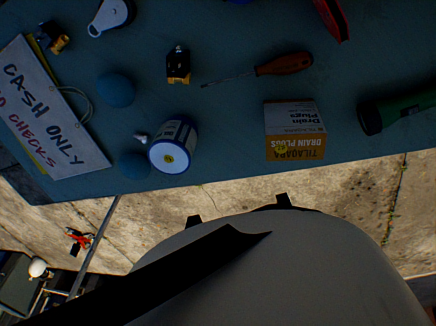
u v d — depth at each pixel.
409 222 1.739
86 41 0.400
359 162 1.435
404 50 0.327
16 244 3.463
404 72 0.350
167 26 0.371
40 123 0.532
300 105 0.403
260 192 1.732
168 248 0.054
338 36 0.282
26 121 0.535
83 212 2.288
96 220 2.342
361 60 0.356
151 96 0.462
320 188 1.627
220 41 0.378
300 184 1.629
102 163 0.587
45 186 0.723
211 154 0.536
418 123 0.404
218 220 0.058
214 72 0.415
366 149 0.466
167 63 0.373
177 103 0.466
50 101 0.484
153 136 0.526
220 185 1.741
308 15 0.328
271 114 0.395
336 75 0.382
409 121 0.406
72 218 2.415
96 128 0.533
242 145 0.509
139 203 2.024
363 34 0.328
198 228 0.057
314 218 0.052
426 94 0.332
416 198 1.556
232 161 0.541
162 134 0.424
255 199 1.786
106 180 0.648
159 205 1.998
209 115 0.473
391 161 1.387
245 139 0.498
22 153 0.634
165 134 0.422
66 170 0.632
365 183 1.538
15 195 2.358
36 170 0.675
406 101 0.347
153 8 0.353
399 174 1.441
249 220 0.053
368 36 0.328
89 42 0.401
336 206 1.723
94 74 0.444
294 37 0.355
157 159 0.437
